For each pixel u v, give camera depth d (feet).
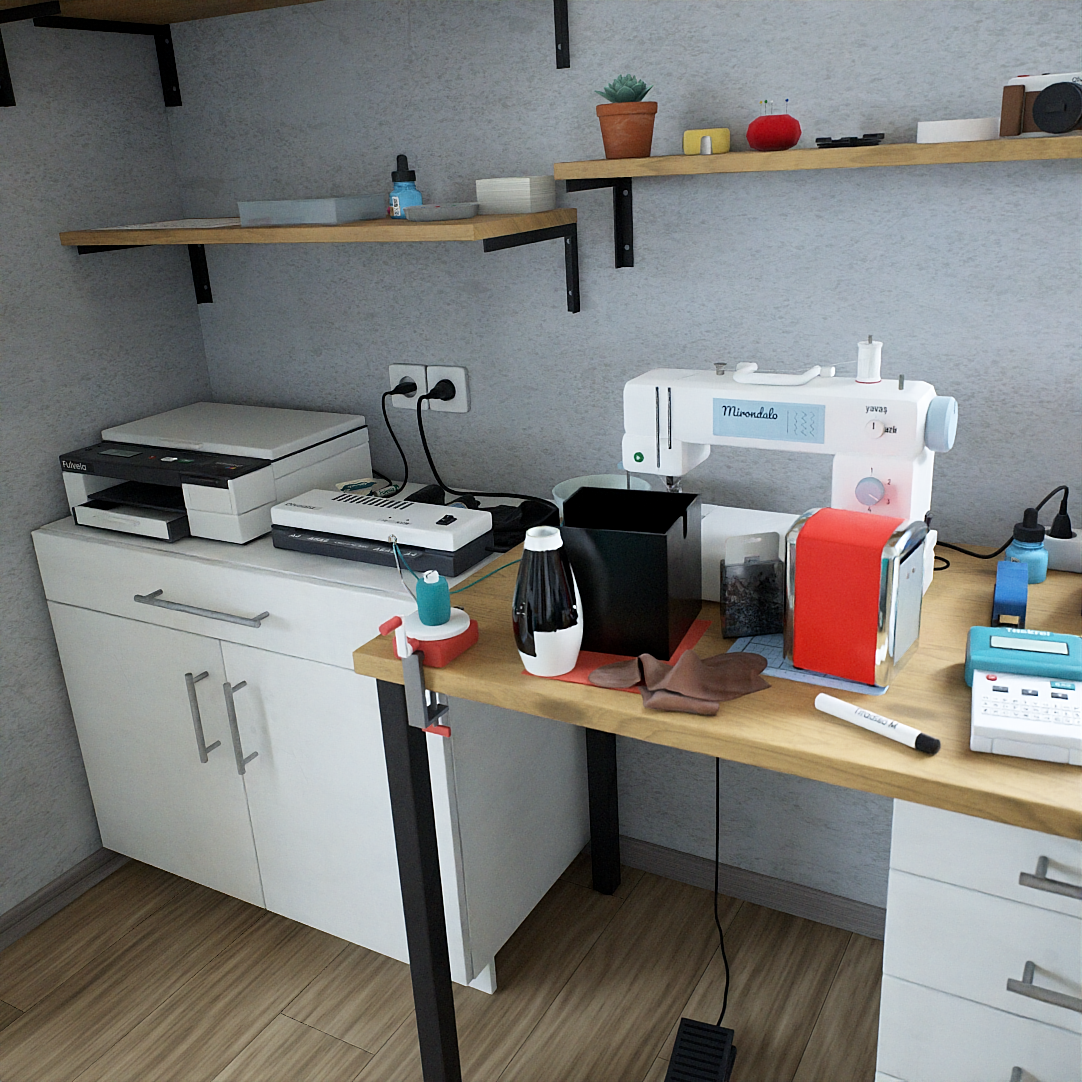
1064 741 3.149
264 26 6.047
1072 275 4.477
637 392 4.365
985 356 4.745
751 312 5.201
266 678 5.455
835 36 4.627
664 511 4.280
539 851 5.988
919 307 4.815
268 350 6.822
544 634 3.781
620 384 5.674
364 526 5.174
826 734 3.412
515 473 6.190
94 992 5.902
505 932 5.748
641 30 5.024
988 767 3.187
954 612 4.215
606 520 4.390
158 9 5.774
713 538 4.431
